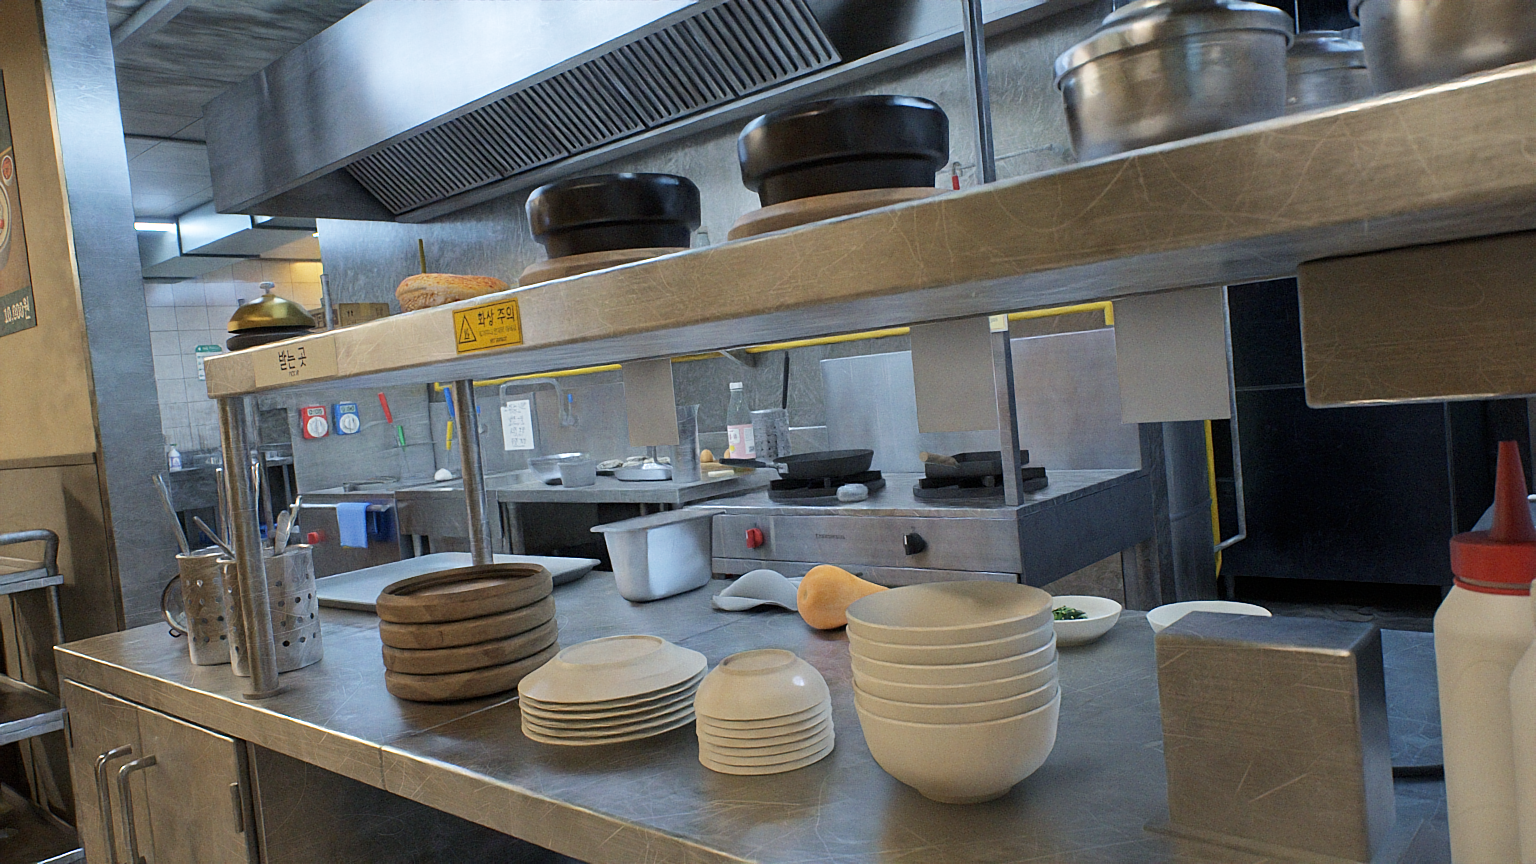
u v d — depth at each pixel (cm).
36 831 261.5
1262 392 420.4
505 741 86.2
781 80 321.2
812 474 279.9
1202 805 58.1
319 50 354.3
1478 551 47.9
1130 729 75.0
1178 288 73.7
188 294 897.6
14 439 278.7
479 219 454.8
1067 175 45.2
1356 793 52.9
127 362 238.1
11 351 272.0
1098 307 272.4
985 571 228.1
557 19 273.0
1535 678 39.6
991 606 72.2
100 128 236.1
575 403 416.8
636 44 329.9
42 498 266.8
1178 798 58.9
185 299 895.7
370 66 334.5
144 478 239.7
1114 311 77.6
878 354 318.8
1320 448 408.7
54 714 238.5
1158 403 76.1
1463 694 48.4
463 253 465.3
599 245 83.3
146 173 606.3
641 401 112.7
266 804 109.9
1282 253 50.2
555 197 82.8
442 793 82.6
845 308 59.0
